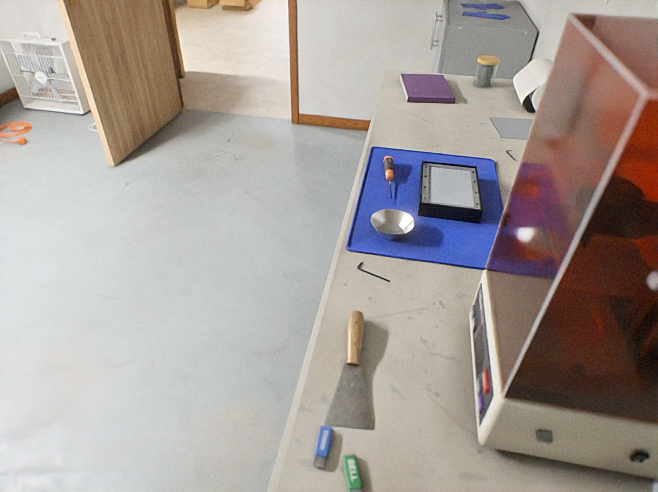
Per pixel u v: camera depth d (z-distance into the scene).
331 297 0.800
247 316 1.953
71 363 1.745
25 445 1.493
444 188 1.038
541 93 1.417
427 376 0.677
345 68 3.169
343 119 3.396
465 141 1.294
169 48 3.294
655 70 1.052
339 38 3.053
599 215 0.449
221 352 1.803
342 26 3.002
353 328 0.720
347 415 0.623
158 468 1.446
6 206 2.545
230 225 2.457
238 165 2.967
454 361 0.700
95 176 2.817
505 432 0.553
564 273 0.460
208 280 2.120
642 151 1.060
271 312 1.974
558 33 1.809
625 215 0.450
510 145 1.282
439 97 1.499
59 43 3.179
